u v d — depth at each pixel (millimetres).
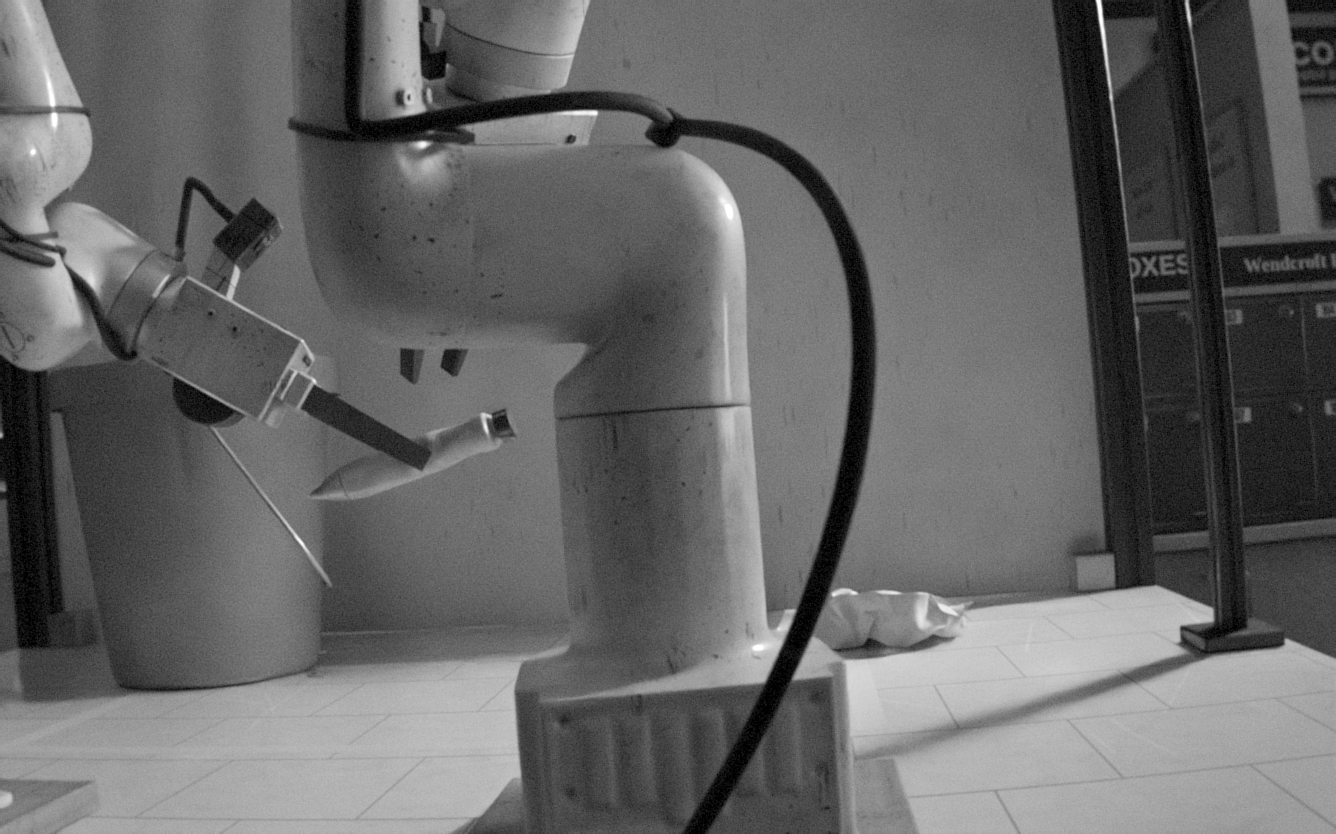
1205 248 850
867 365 325
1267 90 2885
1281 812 481
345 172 424
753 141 410
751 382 1252
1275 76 2885
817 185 363
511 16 655
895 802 510
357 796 637
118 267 755
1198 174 851
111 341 752
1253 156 2991
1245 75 2979
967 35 1241
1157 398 2509
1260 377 2496
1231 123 3079
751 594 479
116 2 1330
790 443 1245
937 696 781
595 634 471
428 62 674
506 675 979
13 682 1045
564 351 1272
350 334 1293
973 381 1233
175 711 891
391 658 1098
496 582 1275
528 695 440
